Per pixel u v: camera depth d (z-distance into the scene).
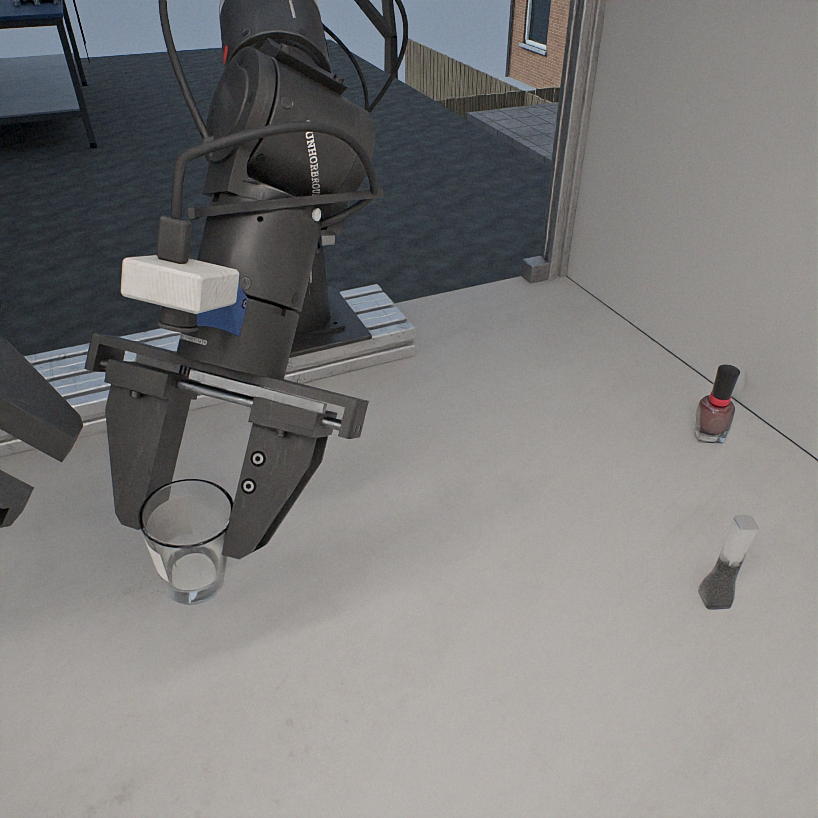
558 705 0.479
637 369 0.805
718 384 0.665
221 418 0.734
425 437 0.708
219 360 0.342
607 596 0.551
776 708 0.477
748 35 0.633
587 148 0.881
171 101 5.366
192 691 0.488
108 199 3.730
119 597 0.552
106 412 0.368
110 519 0.619
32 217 3.534
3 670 0.501
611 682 0.492
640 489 0.648
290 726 0.467
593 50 0.812
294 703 0.480
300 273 0.356
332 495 0.642
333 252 3.196
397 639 0.521
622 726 0.467
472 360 0.821
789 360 0.681
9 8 4.117
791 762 0.448
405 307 0.923
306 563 0.579
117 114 5.074
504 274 3.016
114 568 0.575
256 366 0.348
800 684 0.491
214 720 0.471
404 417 0.735
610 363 0.815
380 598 0.550
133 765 0.447
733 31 0.646
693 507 0.629
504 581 0.563
